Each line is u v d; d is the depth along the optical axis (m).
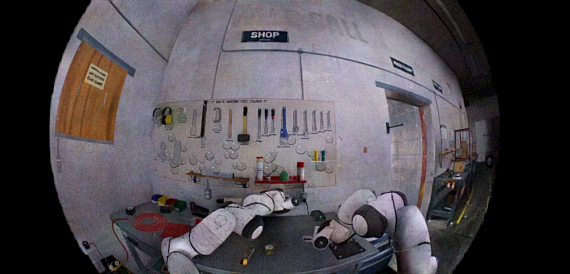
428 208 1.245
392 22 1.712
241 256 0.593
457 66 1.479
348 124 1.338
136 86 0.904
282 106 1.305
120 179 0.688
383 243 0.711
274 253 0.644
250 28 1.439
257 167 1.167
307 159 1.256
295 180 1.227
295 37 1.443
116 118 0.685
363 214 0.282
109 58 0.443
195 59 1.360
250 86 1.340
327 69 1.404
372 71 1.445
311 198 1.235
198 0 1.515
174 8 1.057
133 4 0.390
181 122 1.246
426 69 1.608
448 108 1.560
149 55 0.981
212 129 1.252
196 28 1.427
